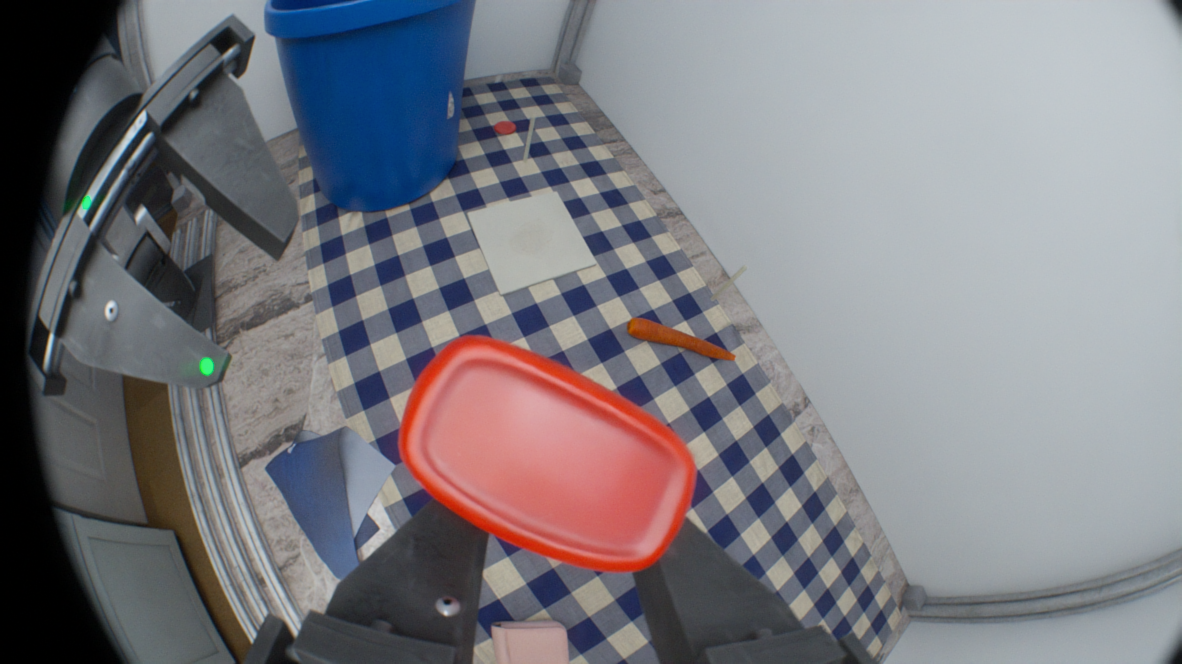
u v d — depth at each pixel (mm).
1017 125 225
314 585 263
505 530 81
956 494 424
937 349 404
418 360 425
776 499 520
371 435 368
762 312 633
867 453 550
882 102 339
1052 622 226
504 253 517
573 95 736
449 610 67
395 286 448
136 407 514
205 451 238
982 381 360
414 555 80
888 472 525
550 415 92
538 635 319
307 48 209
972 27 208
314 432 338
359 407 374
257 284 360
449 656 51
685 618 82
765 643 69
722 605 88
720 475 506
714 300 627
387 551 78
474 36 567
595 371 506
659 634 91
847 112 380
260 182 77
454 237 508
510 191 574
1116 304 185
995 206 285
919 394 444
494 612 338
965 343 368
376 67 274
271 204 82
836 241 473
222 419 268
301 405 342
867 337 488
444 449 81
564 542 85
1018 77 197
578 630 360
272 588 221
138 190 659
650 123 652
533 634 318
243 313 338
